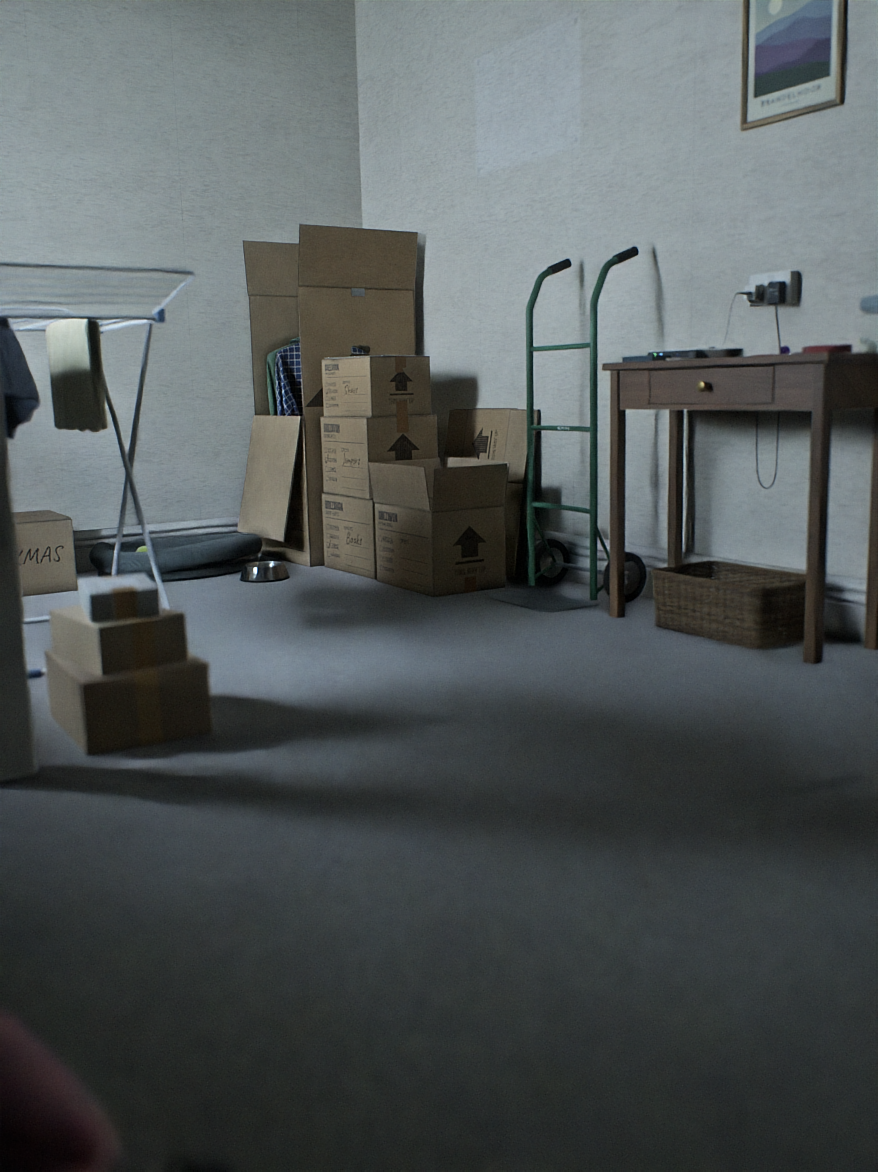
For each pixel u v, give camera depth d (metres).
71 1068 1.169
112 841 1.761
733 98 3.137
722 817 1.799
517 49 3.908
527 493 3.777
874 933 1.412
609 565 3.511
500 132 4.042
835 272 2.921
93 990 1.321
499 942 1.412
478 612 3.482
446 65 4.275
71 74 4.197
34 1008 1.285
